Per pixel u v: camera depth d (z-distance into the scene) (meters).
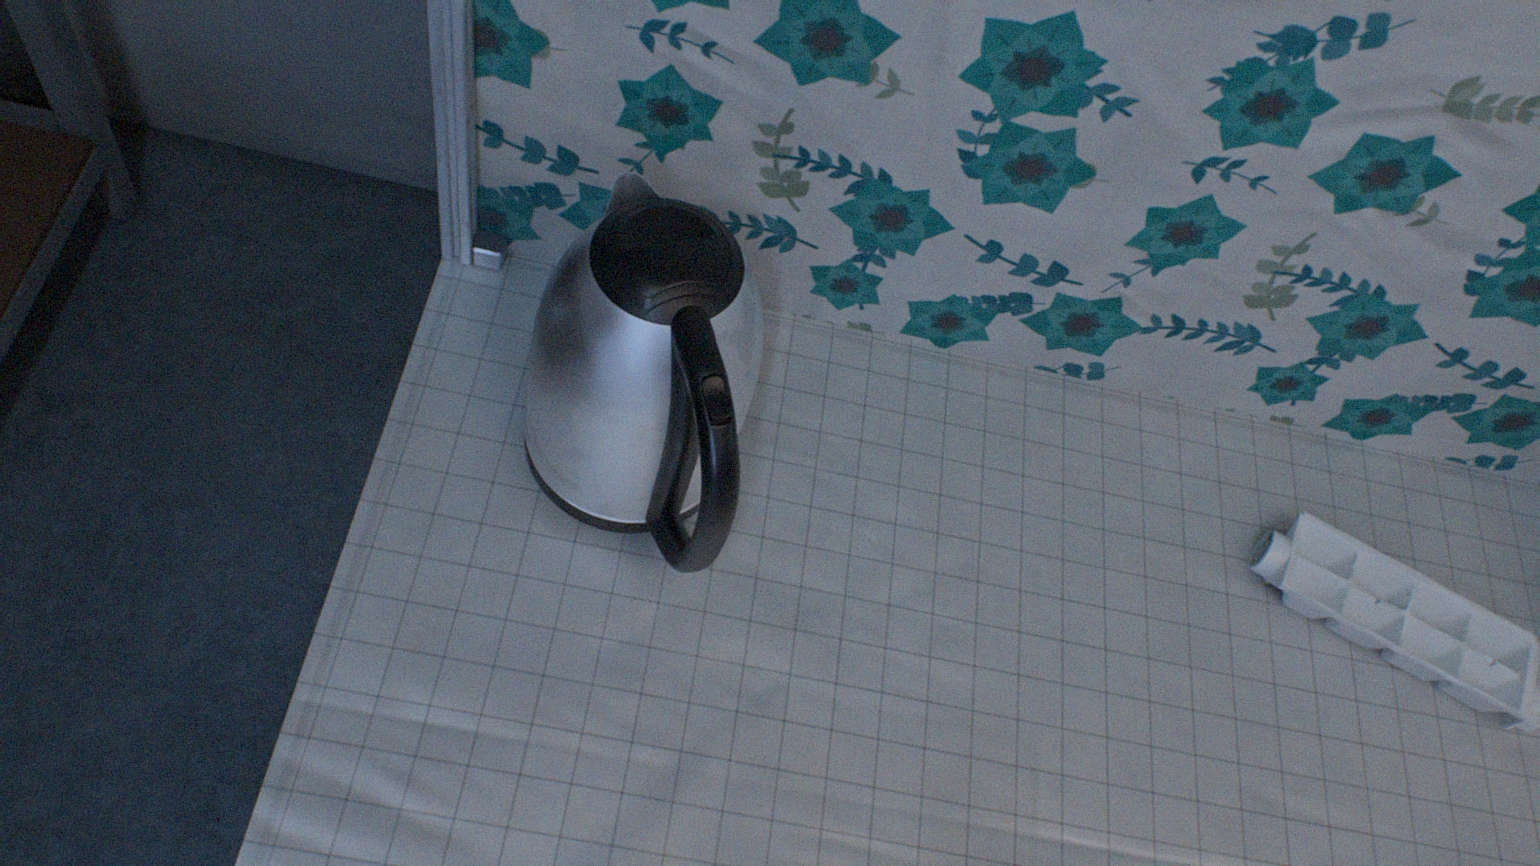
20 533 1.416
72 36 1.400
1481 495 0.892
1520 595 0.856
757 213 0.765
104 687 1.354
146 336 1.565
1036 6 0.606
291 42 1.546
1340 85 0.623
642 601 0.730
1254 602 0.812
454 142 0.725
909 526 0.789
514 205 0.791
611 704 0.697
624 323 0.594
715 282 0.600
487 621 0.706
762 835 0.678
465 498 0.740
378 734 0.665
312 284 1.647
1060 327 0.825
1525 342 0.776
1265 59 0.616
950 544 0.789
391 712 0.672
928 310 0.828
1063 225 0.739
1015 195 0.722
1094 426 0.856
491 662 0.695
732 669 0.720
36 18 1.338
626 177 0.653
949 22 0.621
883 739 0.718
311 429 1.547
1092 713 0.751
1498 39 0.588
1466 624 0.801
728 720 0.705
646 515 0.726
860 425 0.819
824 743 0.710
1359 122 0.642
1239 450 0.870
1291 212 0.705
